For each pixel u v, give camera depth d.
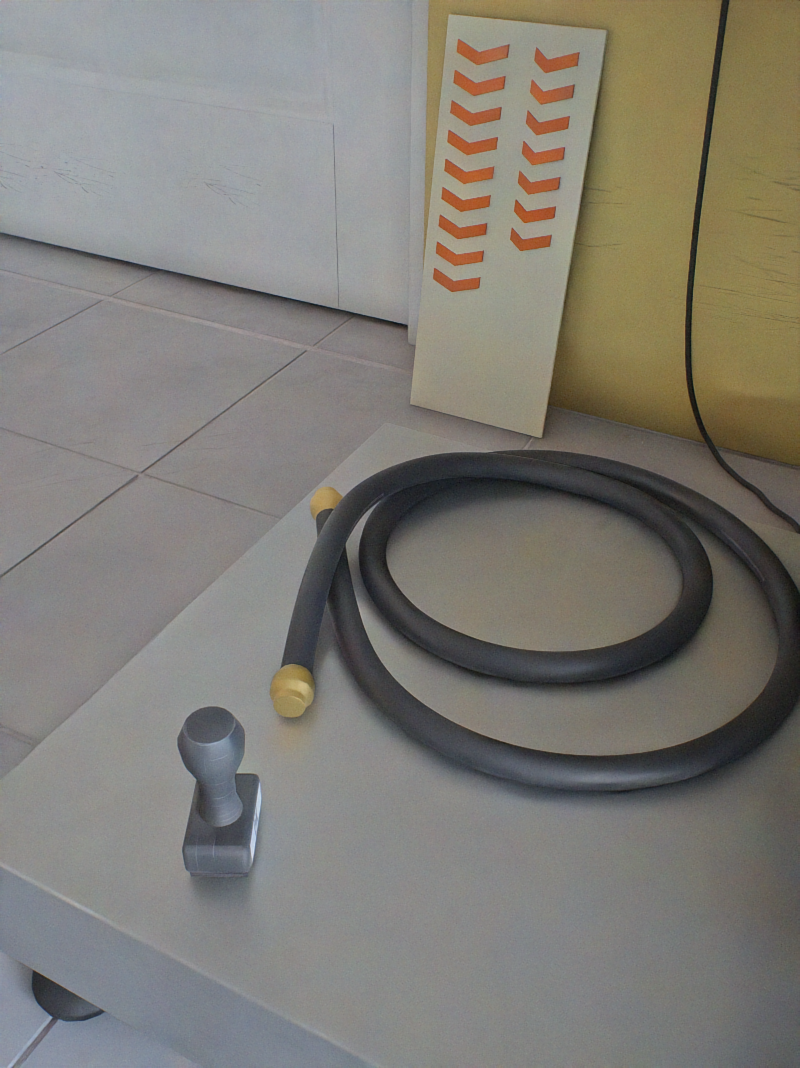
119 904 0.457
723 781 0.515
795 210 0.896
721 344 0.989
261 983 0.428
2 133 1.402
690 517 0.695
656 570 0.653
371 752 0.529
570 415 1.099
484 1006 0.420
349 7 1.082
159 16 1.197
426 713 0.528
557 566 0.656
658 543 0.676
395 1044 0.407
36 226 1.464
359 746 0.533
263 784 0.512
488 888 0.465
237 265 1.331
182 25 1.189
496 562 0.659
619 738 0.538
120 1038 0.551
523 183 0.965
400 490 0.689
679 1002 0.422
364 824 0.493
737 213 0.920
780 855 0.480
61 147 1.366
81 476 0.995
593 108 0.915
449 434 1.063
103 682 0.768
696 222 0.920
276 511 0.949
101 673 0.776
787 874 0.472
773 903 0.459
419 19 1.022
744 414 1.015
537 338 1.018
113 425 1.074
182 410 1.100
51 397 1.121
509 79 0.939
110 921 0.451
